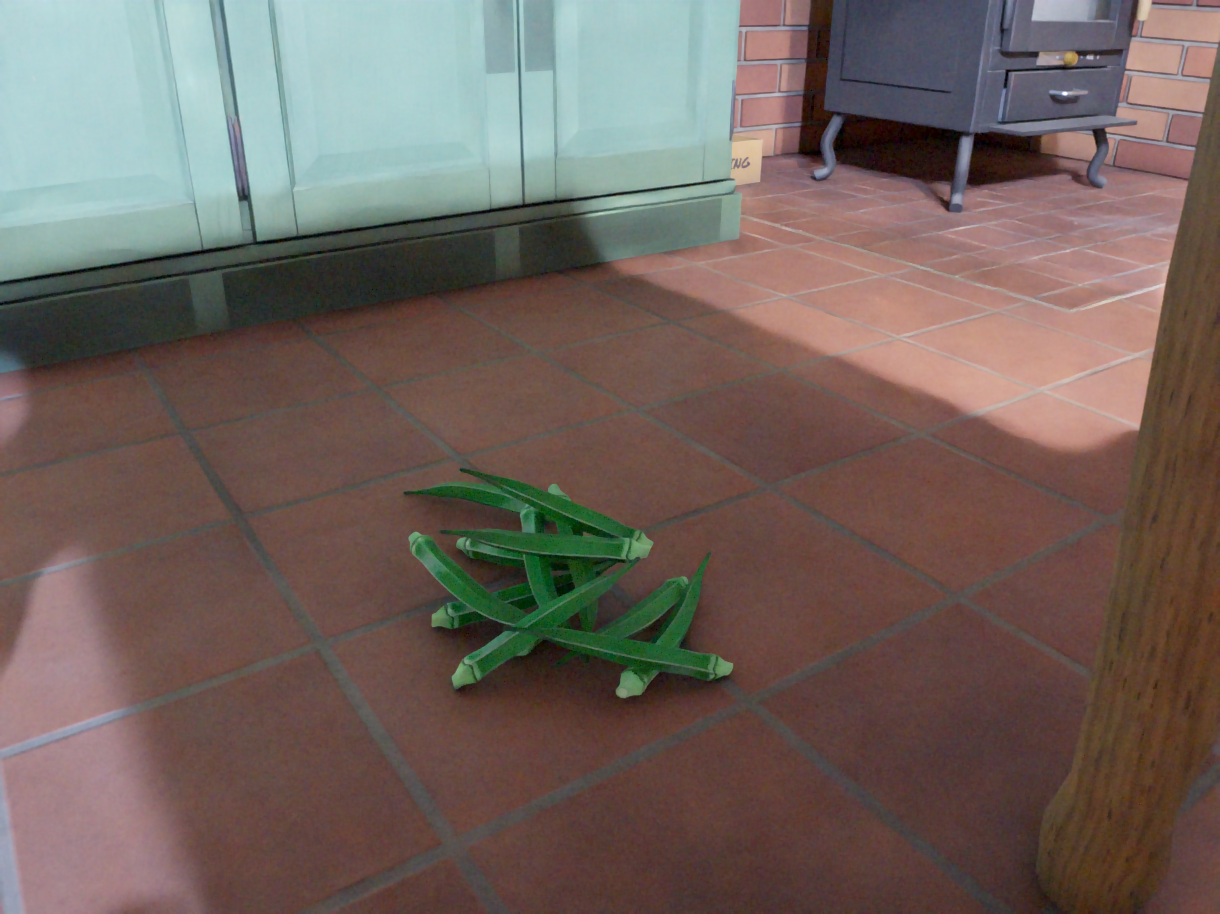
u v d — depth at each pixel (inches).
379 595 27.11
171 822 19.66
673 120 57.18
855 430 37.07
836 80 77.66
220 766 21.12
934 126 71.15
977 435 36.71
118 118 40.90
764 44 87.38
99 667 24.12
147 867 18.62
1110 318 49.71
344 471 33.88
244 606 26.58
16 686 23.40
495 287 53.86
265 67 43.44
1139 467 14.42
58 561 28.53
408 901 18.04
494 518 30.99
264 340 46.06
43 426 37.22
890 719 22.60
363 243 49.91
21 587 27.28
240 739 21.90
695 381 41.47
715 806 20.22
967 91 67.99
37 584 27.42
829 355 44.40
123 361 43.59
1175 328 13.17
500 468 34.12
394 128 47.97
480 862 18.89
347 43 45.11
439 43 47.58
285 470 33.93
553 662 24.50
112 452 35.17
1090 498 32.26
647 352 44.63
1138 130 88.23
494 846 19.25
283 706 22.93
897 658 24.64
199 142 43.09
